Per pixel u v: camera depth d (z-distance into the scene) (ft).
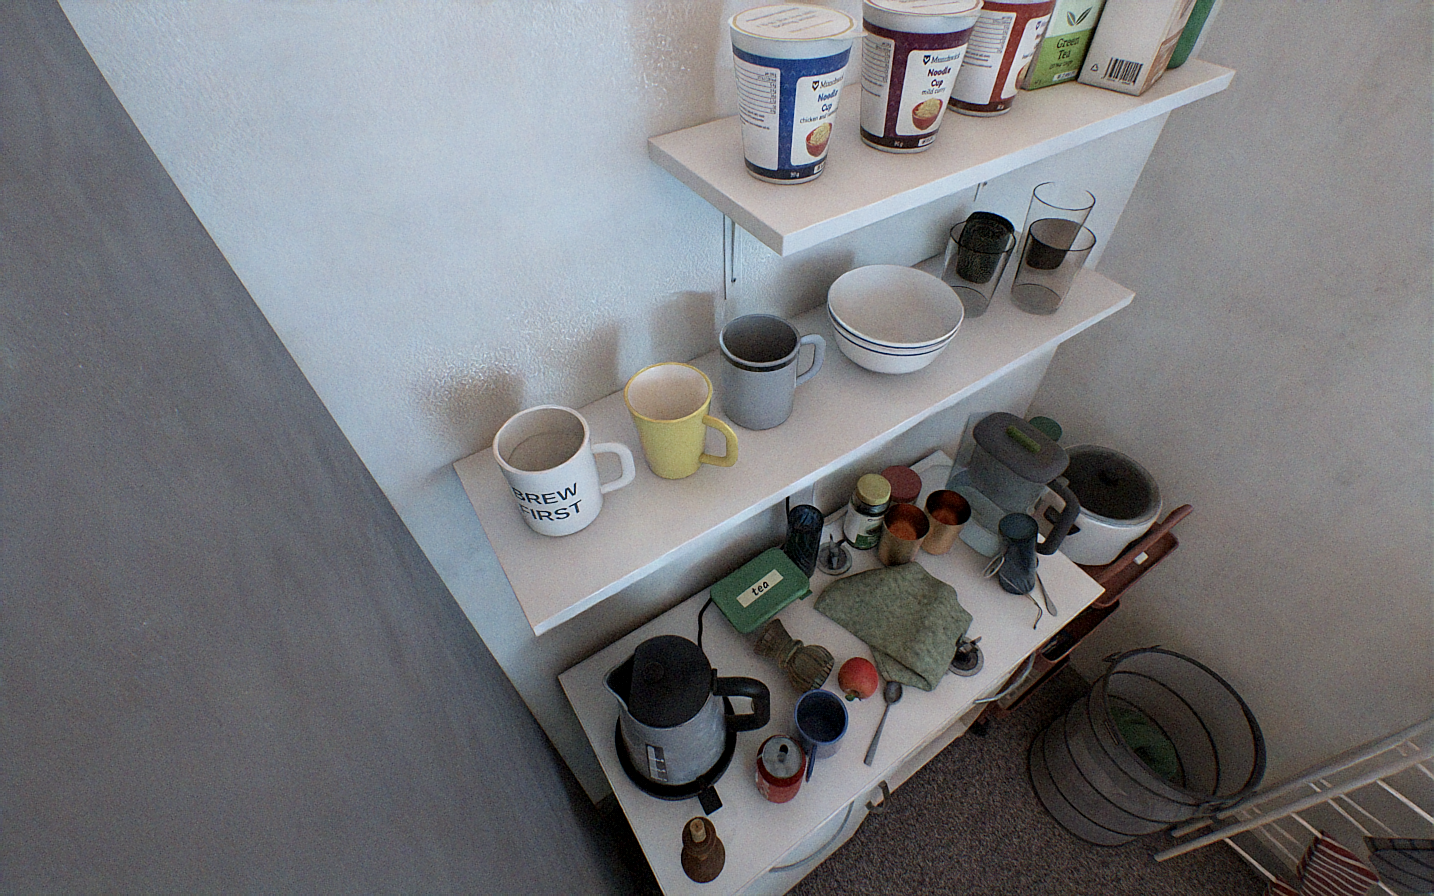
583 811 3.580
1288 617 4.036
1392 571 3.446
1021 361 2.526
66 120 0.810
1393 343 3.049
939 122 1.703
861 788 2.967
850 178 1.635
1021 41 1.735
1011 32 1.712
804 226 1.471
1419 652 3.490
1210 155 3.360
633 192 1.901
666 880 2.730
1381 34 2.648
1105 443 4.644
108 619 0.429
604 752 3.082
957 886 5.013
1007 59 1.768
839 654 3.409
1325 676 3.992
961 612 3.505
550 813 2.157
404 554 1.794
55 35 0.921
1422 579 3.341
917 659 3.242
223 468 0.765
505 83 1.523
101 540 0.463
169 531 0.566
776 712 3.205
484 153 1.595
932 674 3.194
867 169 1.670
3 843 0.274
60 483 0.448
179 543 0.573
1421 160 2.709
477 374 1.989
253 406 1.020
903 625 3.395
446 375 1.929
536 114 1.607
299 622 0.763
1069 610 3.571
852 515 3.668
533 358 2.072
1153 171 3.622
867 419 2.268
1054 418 4.940
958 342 2.557
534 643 3.141
